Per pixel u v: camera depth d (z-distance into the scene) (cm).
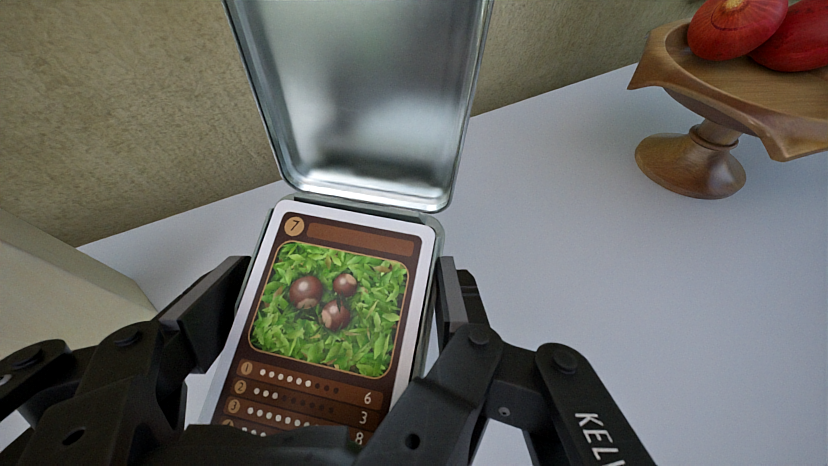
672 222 33.4
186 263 33.3
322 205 11.4
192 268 32.8
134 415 5.4
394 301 9.8
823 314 26.7
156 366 6.9
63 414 5.1
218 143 48.0
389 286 9.9
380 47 8.6
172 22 35.3
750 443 21.6
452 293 8.9
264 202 38.3
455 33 8.0
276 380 9.2
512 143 42.9
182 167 48.2
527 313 28.0
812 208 33.6
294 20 8.5
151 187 48.3
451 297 8.7
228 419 8.9
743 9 27.1
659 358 25.2
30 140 37.3
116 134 40.9
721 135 32.7
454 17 7.7
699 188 34.7
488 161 40.9
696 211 34.1
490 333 7.3
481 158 41.3
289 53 9.2
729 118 25.5
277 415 8.9
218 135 47.1
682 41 34.5
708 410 22.8
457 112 9.6
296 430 5.4
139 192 48.0
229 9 8.0
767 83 30.9
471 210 35.8
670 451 21.5
